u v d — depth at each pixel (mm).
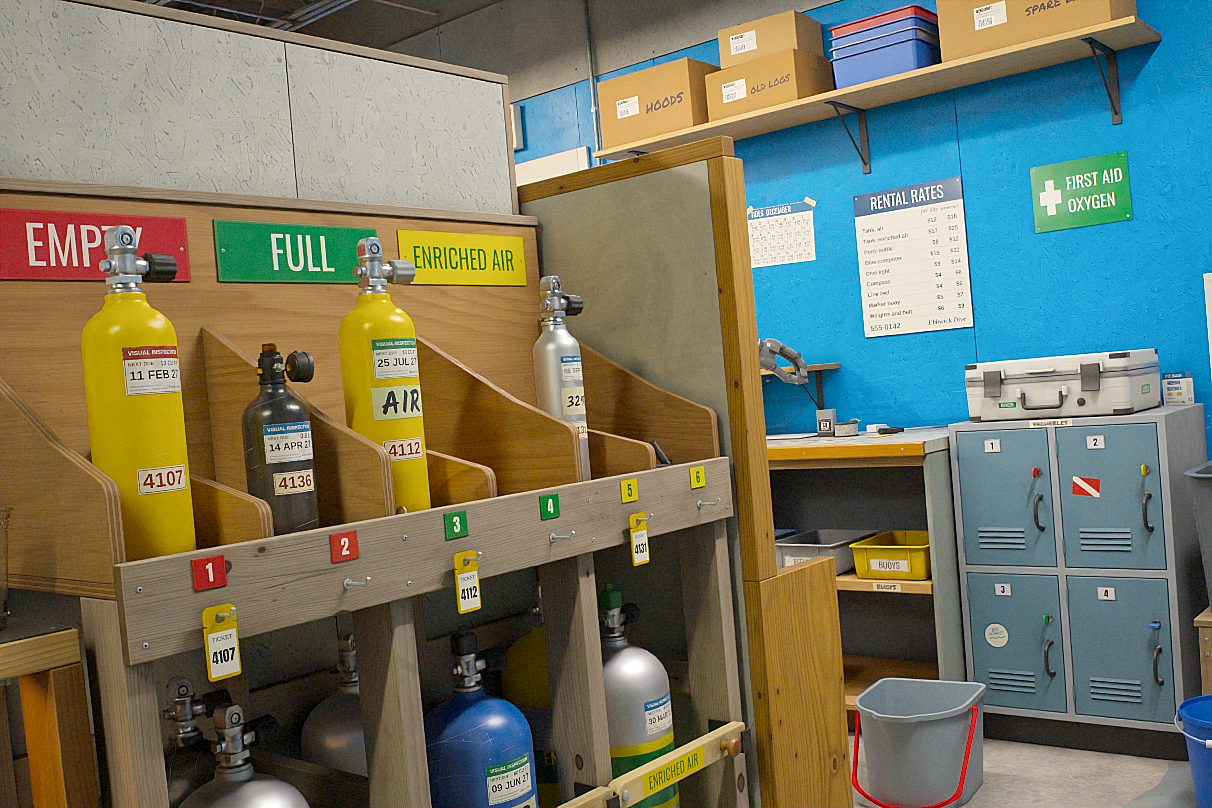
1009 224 3742
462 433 2012
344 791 1659
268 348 1543
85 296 1676
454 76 2338
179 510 1393
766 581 2171
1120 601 3166
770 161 4299
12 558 1432
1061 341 3662
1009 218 3740
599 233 2342
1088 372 3178
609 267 2331
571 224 2388
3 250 1586
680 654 2286
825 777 2299
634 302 2297
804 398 4280
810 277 4228
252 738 1498
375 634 1579
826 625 2331
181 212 1801
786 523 4354
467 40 5272
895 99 3916
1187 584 3155
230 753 1468
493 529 1679
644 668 2013
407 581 1553
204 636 1307
